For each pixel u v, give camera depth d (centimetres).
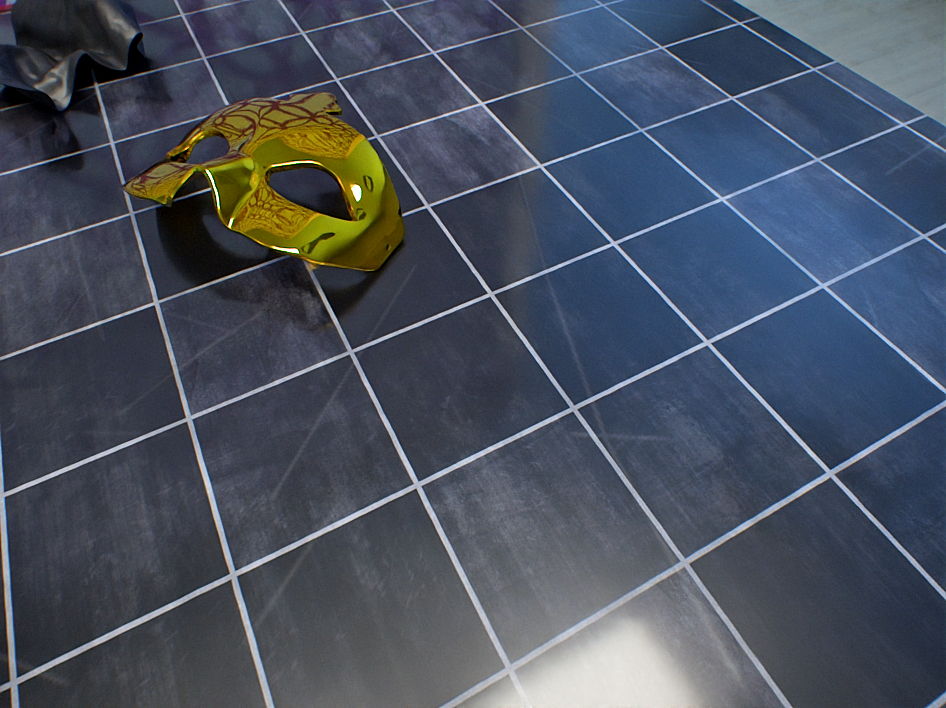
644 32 45.0
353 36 45.0
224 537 22.8
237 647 20.6
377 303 29.6
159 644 20.7
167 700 19.7
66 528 23.1
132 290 30.3
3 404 26.4
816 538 22.6
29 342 28.4
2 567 22.3
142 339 28.4
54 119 39.1
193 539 22.8
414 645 20.6
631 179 35.0
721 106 39.2
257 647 20.6
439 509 23.4
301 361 27.6
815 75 41.3
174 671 20.2
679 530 22.8
